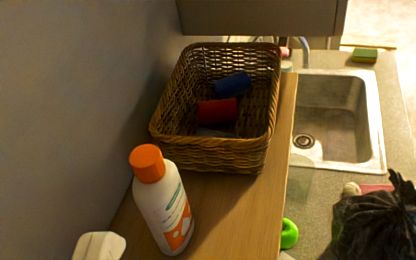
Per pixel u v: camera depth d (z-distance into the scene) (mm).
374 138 1176
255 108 655
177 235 449
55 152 400
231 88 647
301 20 675
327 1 637
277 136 607
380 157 1118
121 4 514
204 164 549
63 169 416
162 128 561
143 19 584
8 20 324
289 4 657
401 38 3083
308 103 1564
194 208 526
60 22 392
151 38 619
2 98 324
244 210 513
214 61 685
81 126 443
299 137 1448
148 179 375
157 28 640
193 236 494
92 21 449
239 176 558
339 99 1512
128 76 550
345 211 788
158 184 384
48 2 371
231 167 539
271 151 585
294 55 1571
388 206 737
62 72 401
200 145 505
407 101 2533
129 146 571
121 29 519
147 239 500
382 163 1099
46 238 396
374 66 1445
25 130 354
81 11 426
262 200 521
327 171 1109
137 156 373
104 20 474
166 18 677
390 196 762
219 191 542
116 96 520
